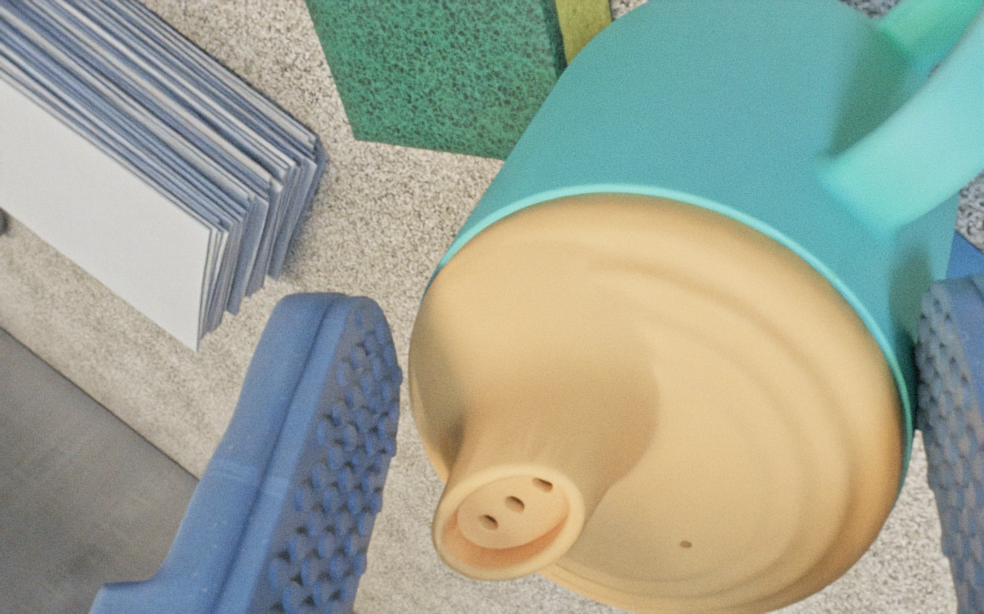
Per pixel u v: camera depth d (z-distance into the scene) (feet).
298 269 1.321
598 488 0.331
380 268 1.215
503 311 0.373
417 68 0.798
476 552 0.365
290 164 1.072
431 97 0.811
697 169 0.374
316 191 1.180
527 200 0.387
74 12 1.074
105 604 0.298
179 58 1.101
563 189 0.378
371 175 1.103
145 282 1.145
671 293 0.350
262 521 0.313
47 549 1.951
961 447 0.322
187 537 0.312
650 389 0.357
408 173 1.066
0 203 1.221
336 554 0.355
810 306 0.344
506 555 0.358
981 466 0.290
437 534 0.355
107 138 1.012
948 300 0.335
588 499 0.325
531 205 0.385
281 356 0.364
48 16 1.070
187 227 1.002
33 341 2.099
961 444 0.322
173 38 1.103
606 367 0.351
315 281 1.318
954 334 0.327
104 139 1.006
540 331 0.363
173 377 1.811
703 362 0.353
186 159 1.045
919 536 1.013
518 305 0.369
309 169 1.108
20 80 1.013
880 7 0.677
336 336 0.370
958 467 0.318
